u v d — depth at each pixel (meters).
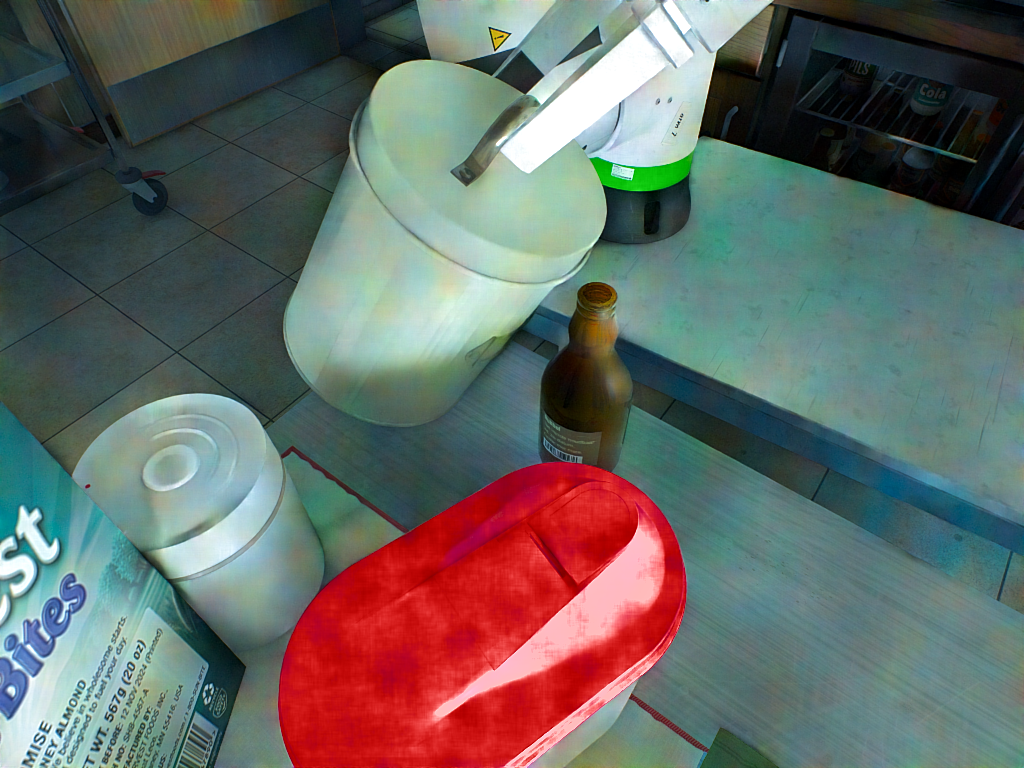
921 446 0.596
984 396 0.633
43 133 2.152
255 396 1.771
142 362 1.851
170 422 0.399
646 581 0.312
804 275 0.748
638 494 0.350
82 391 1.783
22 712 0.252
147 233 2.232
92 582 0.288
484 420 0.587
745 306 0.715
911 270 0.753
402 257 0.365
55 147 2.096
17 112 2.242
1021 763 0.413
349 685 0.288
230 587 0.390
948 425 0.611
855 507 1.551
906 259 0.766
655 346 0.676
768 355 0.668
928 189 1.836
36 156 2.062
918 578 0.491
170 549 0.346
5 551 0.240
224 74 2.710
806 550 0.506
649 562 0.315
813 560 0.501
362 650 0.296
